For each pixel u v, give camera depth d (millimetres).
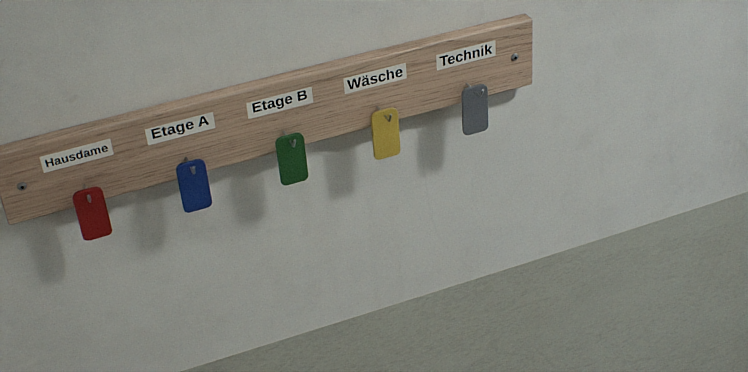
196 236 1057
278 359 1173
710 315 1407
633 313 1348
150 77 956
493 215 1183
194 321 1107
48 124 943
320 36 998
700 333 1418
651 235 1290
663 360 1417
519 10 1063
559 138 1163
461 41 1035
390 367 1240
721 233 1335
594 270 1284
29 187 946
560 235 1235
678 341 1409
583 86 1140
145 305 1075
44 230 993
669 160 1240
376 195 1112
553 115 1144
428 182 1128
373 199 1113
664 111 1199
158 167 984
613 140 1193
